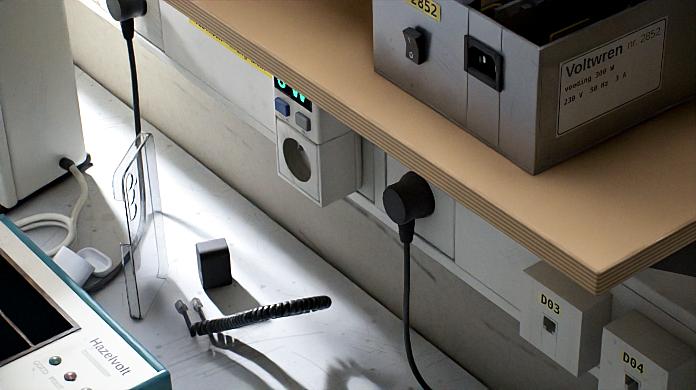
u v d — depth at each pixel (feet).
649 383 3.559
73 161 5.407
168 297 4.991
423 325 4.820
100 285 5.007
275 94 4.311
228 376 4.692
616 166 3.088
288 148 4.407
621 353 3.598
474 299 4.538
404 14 3.218
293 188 5.145
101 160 5.605
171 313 4.928
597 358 3.792
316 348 4.780
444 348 4.773
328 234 5.076
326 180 4.312
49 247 5.212
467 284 4.537
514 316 4.073
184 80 5.475
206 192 5.434
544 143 3.042
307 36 3.516
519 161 3.087
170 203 5.389
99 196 5.432
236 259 5.135
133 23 5.127
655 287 3.594
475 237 4.078
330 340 4.808
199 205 5.375
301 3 3.634
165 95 5.639
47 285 4.528
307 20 3.572
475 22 3.034
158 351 4.788
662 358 3.527
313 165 4.293
